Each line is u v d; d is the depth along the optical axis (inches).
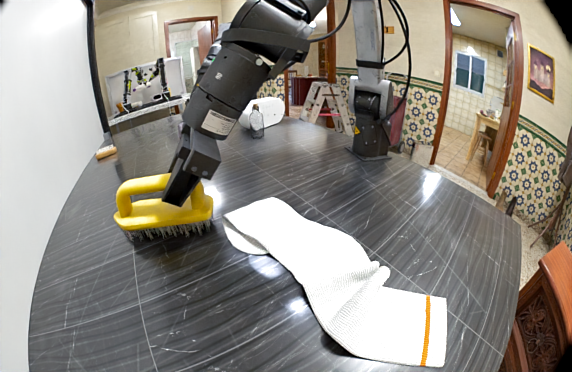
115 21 58.68
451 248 8.11
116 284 7.42
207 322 6.44
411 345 4.78
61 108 14.55
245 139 22.76
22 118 6.70
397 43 67.65
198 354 5.34
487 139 71.45
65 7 8.50
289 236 9.48
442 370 3.56
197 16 96.67
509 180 44.05
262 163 17.20
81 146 20.87
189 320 6.45
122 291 7.16
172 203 8.76
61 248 8.84
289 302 7.15
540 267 6.46
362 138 16.64
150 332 5.79
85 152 22.21
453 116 142.95
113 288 7.21
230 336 6.02
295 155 18.29
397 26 62.46
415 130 80.58
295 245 9.30
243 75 6.55
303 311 6.79
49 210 10.51
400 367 4.30
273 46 6.27
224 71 6.39
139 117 95.31
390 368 4.38
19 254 5.18
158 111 100.57
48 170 11.33
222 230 10.67
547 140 21.75
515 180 41.19
